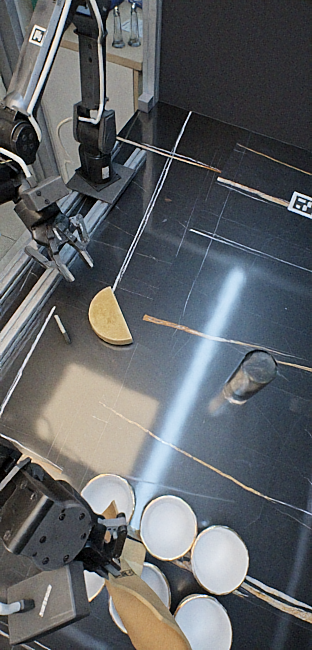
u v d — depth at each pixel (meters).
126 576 0.458
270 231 0.888
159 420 0.662
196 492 0.610
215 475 0.624
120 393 0.680
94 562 0.434
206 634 0.509
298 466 0.639
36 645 0.503
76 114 0.734
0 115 0.542
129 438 0.644
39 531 0.275
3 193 0.574
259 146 1.035
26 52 0.525
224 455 0.640
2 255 1.839
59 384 0.681
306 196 0.952
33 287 0.774
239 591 0.548
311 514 0.604
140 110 1.077
